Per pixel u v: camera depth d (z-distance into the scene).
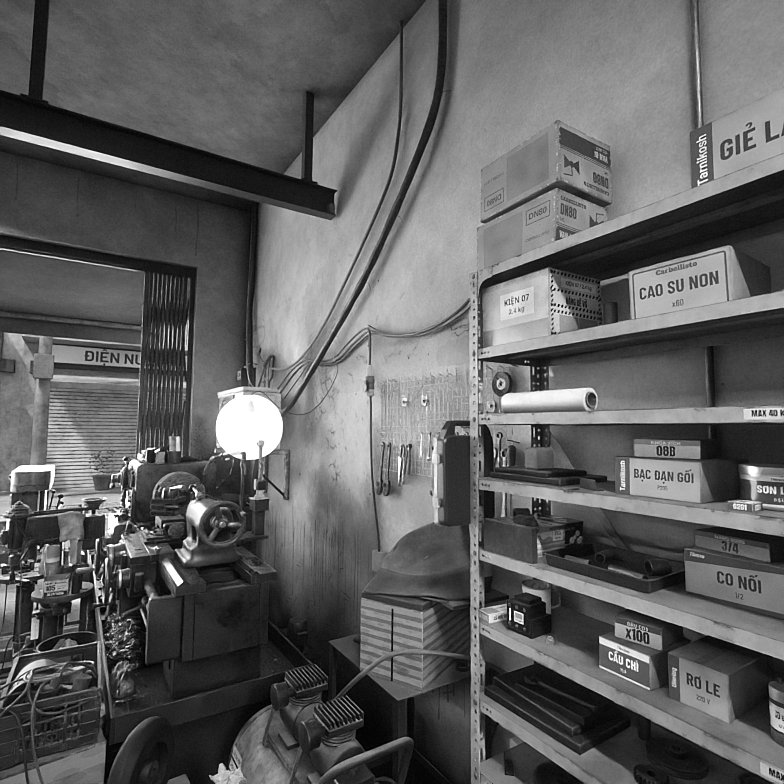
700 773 1.032
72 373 11.711
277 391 3.320
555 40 1.631
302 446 3.267
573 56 1.566
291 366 3.417
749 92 1.139
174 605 1.688
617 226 1.046
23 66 2.735
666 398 1.264
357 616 2.541
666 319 0.948
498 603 1.719
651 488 1.004
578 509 1.467
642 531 1.300
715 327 1.021
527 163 1.339
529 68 1.722
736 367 1.133
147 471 2.736
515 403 1.284
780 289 1.069
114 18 2.408
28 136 2.171
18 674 1.567
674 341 1.220
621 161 1.405
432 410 2.093
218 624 1.749
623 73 1.414
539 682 1.265
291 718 1.453
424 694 2.042
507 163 1.405
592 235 1.096
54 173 3.751
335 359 2.831
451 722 1.893
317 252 3.218
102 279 4.484
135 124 3.250
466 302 1.889
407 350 2.276
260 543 3.884
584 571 1.103
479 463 1.416
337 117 3.060
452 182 2.056
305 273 3.375
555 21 1.635
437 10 2.210
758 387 1.095
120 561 2.139
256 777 1.442
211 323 4.309
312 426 3.145
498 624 1.318
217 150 3.546
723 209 0.994
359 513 2.577
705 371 1.171
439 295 2.092
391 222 2.353
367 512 2.508
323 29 2.463
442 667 1.614
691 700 0.929
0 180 3.569
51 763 1.417
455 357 1.982
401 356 2.316
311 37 2.514
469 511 1.381
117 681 1.776
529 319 1.271
